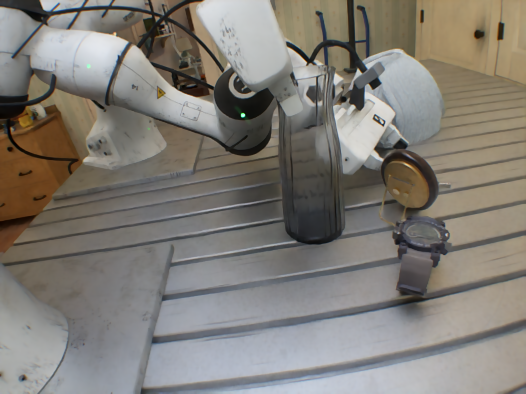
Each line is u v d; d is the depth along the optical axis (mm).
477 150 509
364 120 454
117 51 432
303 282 332
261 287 336
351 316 286
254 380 255
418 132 556
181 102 537
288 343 274
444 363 230
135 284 353
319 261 354
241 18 193
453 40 1230
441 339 248
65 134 2353
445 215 384
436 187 347
